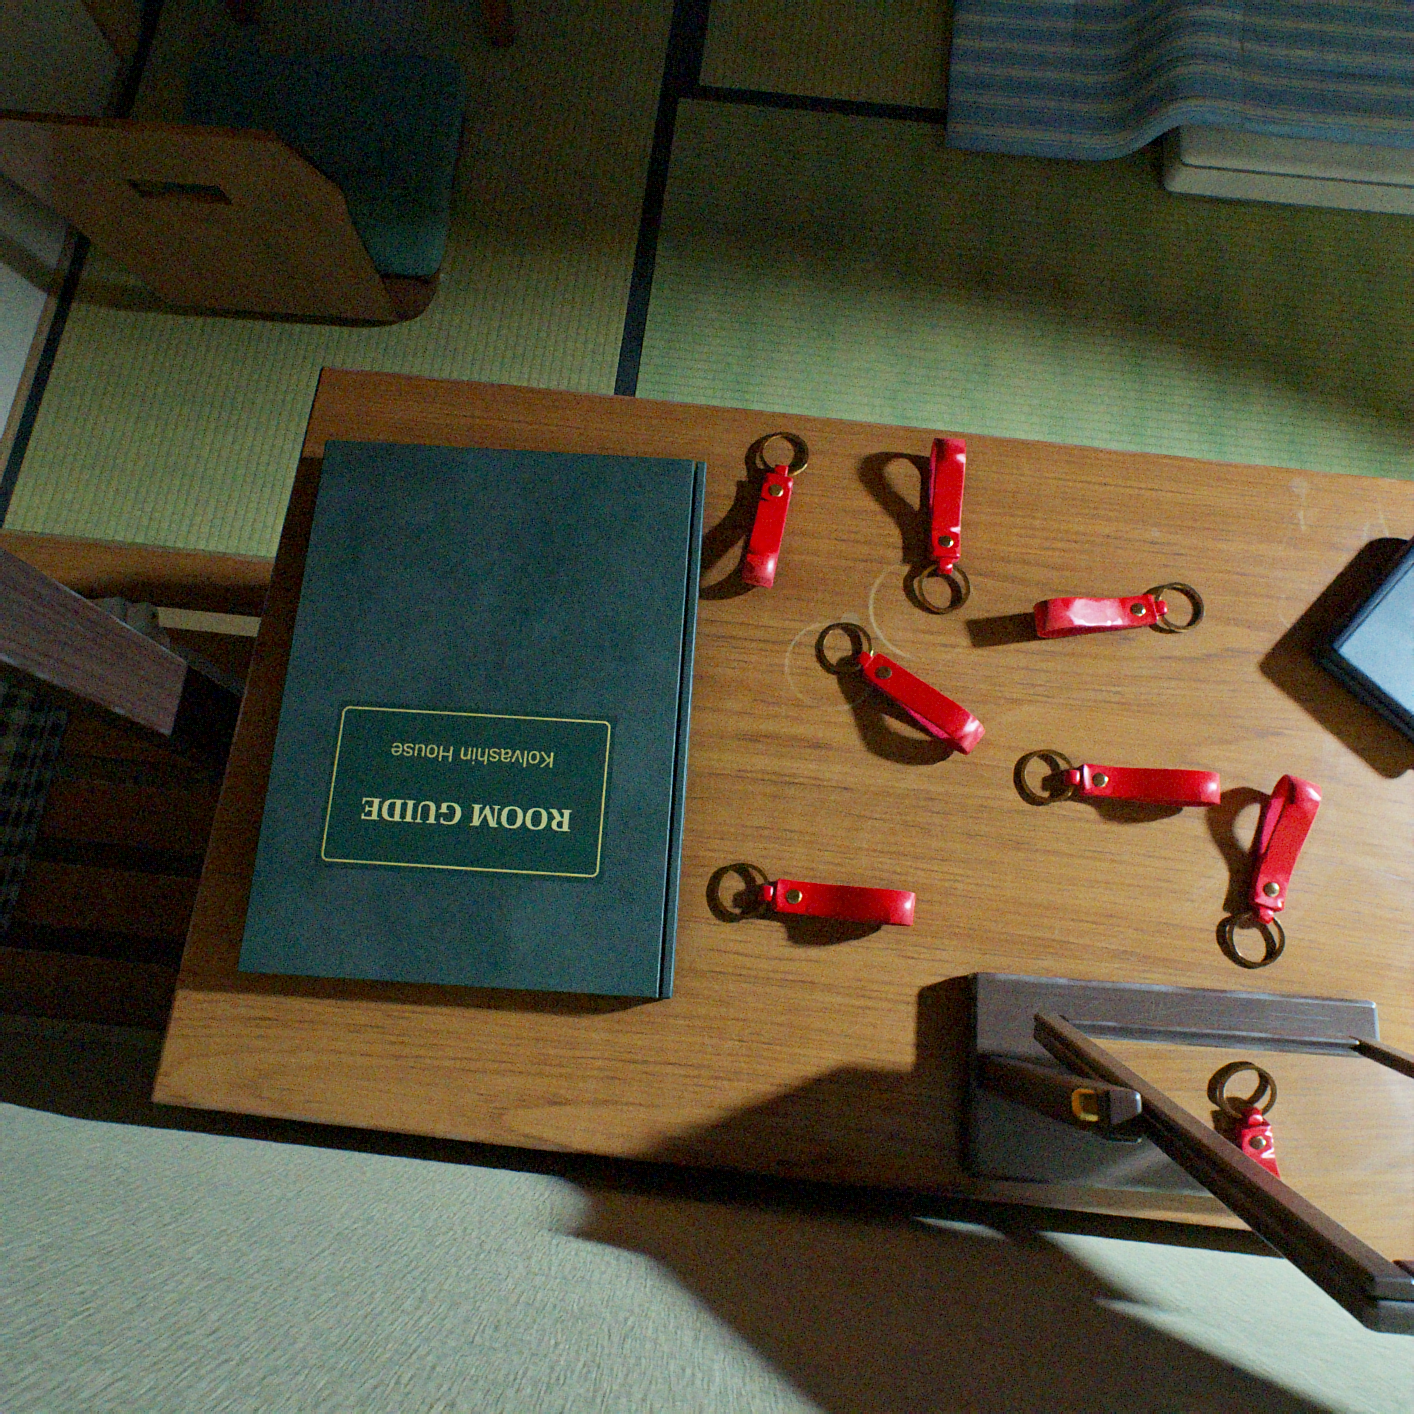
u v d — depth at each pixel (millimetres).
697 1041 516
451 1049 513
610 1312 320
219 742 619
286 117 1489
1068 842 544
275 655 564
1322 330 1505
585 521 570
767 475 588
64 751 881
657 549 566
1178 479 600
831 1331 326
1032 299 1510
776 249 1526
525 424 602
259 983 520
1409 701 546
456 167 1548
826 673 566
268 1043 513
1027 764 553
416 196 1458
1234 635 576
